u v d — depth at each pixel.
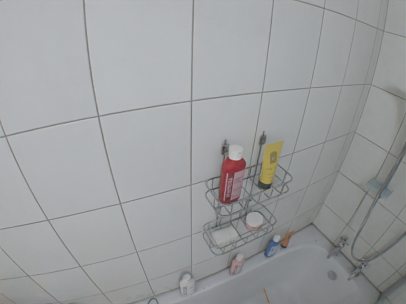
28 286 0.531
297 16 0.485
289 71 0.565
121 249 0.627
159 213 0.616
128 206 0.552
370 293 0.829
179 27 0.388
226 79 0.493
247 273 1.054
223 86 0.499
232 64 0.480
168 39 0.392
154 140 0.490
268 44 0.493
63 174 0.426
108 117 0.416
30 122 0.344
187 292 0.893
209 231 0.750
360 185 0.951
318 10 0.502
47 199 0.433
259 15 0.443
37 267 0.511
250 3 0.420
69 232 0.506
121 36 0.351
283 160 0.760
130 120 0.441
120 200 0.530
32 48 0.288
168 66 0.420
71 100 0.365
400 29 0.608
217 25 0.417
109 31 0.338
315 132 0.772
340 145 0.937
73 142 0.405
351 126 0.904
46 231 0.470
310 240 1.190
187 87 0.461
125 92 0.407
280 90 0.585
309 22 0.510
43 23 0.277
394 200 0.777
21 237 0.441
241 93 0.532
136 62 0.388
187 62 0.433
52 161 0.401
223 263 1.002
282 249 1.148
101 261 0.617
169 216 0.641
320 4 0.494
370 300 0.794
